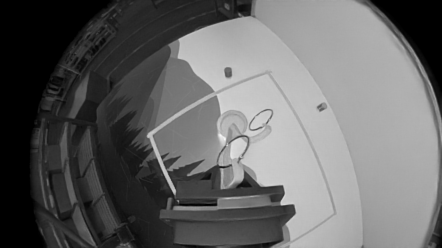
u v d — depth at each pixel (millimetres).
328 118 567
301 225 601
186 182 109
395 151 272
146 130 551
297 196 589
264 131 173
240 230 90
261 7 384
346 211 605
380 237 431
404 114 171
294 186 585
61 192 382
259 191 104
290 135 569
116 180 564
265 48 533
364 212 582
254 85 550
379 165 389
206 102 551
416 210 170
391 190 336
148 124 550
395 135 249
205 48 525
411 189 207
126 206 575
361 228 622
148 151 559
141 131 551
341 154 581
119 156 555
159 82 534
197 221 93
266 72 545
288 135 569
